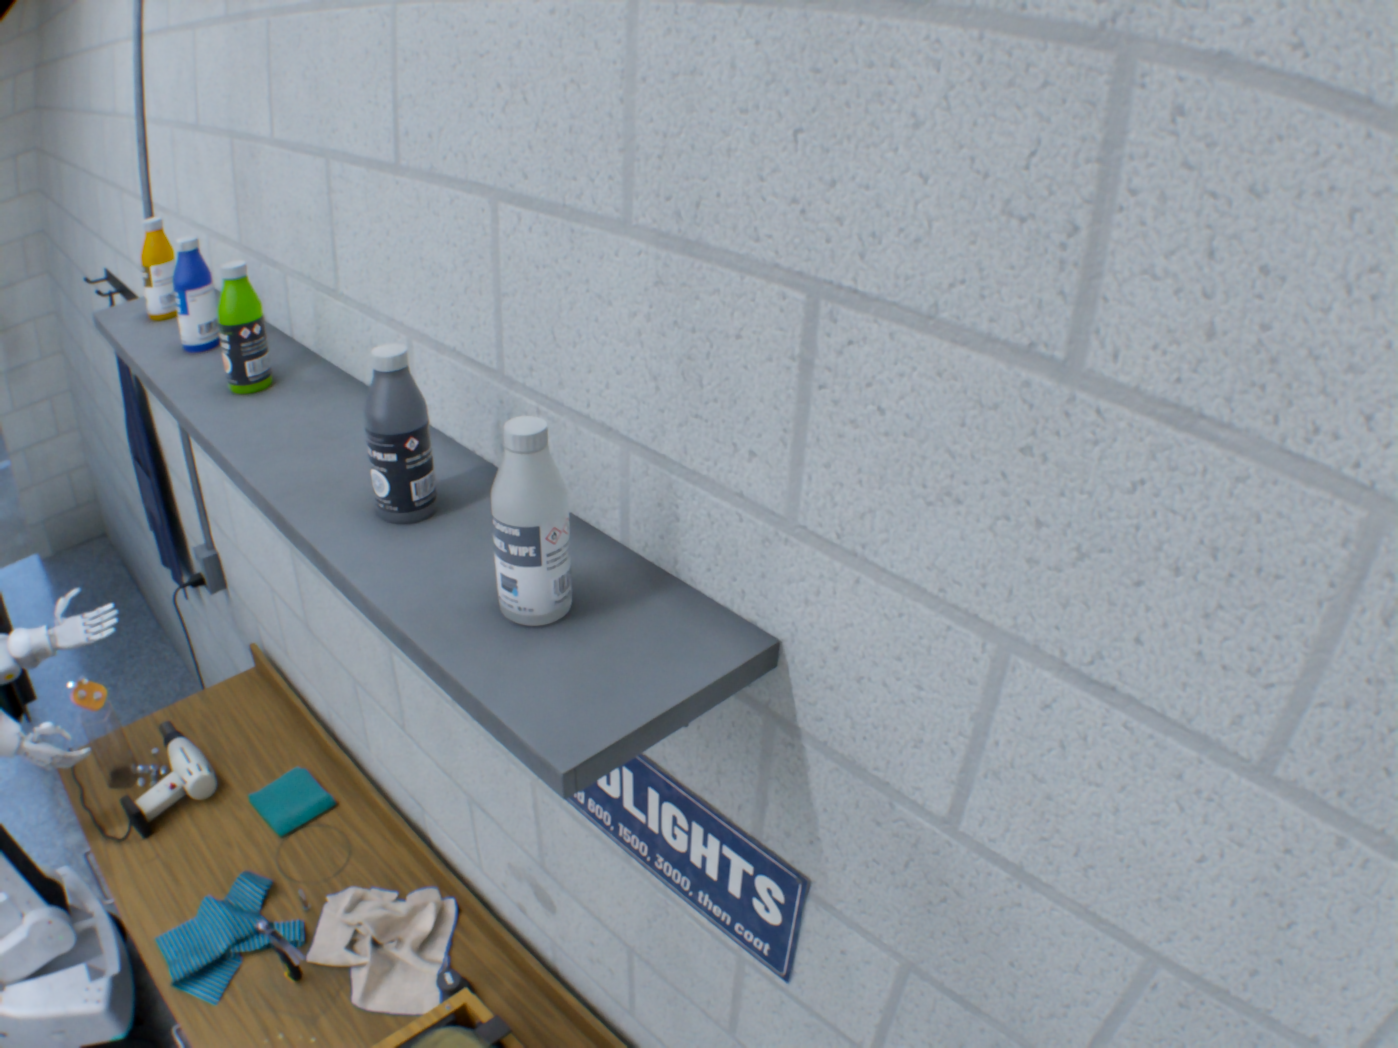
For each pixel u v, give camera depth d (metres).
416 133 0.979
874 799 0.831
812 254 0.670
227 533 2.186
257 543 1.995
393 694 1.653
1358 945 0.522
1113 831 0.654
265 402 1.216
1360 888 0.514
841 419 0.707
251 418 1.173
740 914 1.062
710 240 0.735
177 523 2.660
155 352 1.374
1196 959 0.631
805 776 0.890
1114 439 0.557
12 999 1.776
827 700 0.829
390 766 1.839
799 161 0.647
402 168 1.023
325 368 1.319
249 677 2.267
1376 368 0.424
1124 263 0.511
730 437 0.799
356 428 1.156
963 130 0.551
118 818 1.821
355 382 1.278
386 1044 1.380
